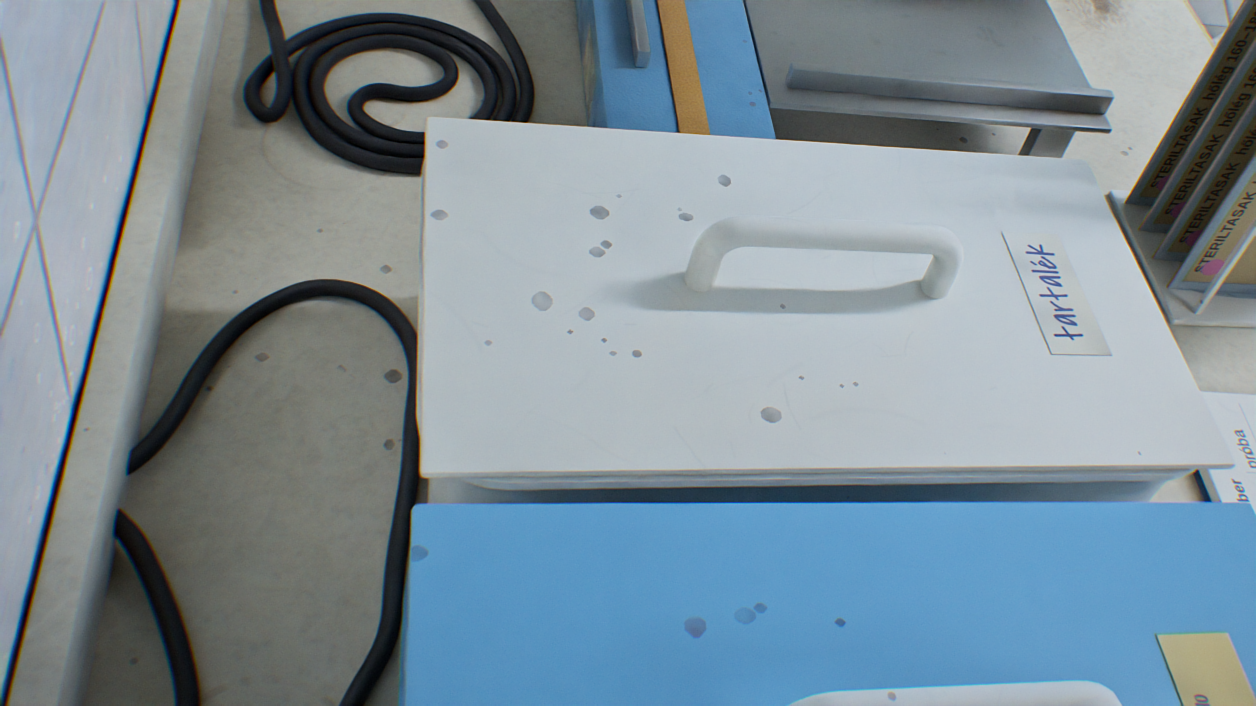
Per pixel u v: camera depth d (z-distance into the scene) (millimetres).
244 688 414
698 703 352
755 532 394
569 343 428
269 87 609
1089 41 811
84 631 393
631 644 359
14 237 355
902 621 384
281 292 519
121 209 496
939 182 534
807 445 422
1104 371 479
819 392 439
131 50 498
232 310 515
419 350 417
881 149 540
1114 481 464
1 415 352
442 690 338
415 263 555
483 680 342
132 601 425
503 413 403
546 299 439
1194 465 457
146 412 475
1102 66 794
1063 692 345
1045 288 502
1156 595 413
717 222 447
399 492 470
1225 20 2649
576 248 459
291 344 511
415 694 335
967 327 478
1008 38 706
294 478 470
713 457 410
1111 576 414
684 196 491
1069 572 411
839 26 675
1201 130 635
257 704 412
